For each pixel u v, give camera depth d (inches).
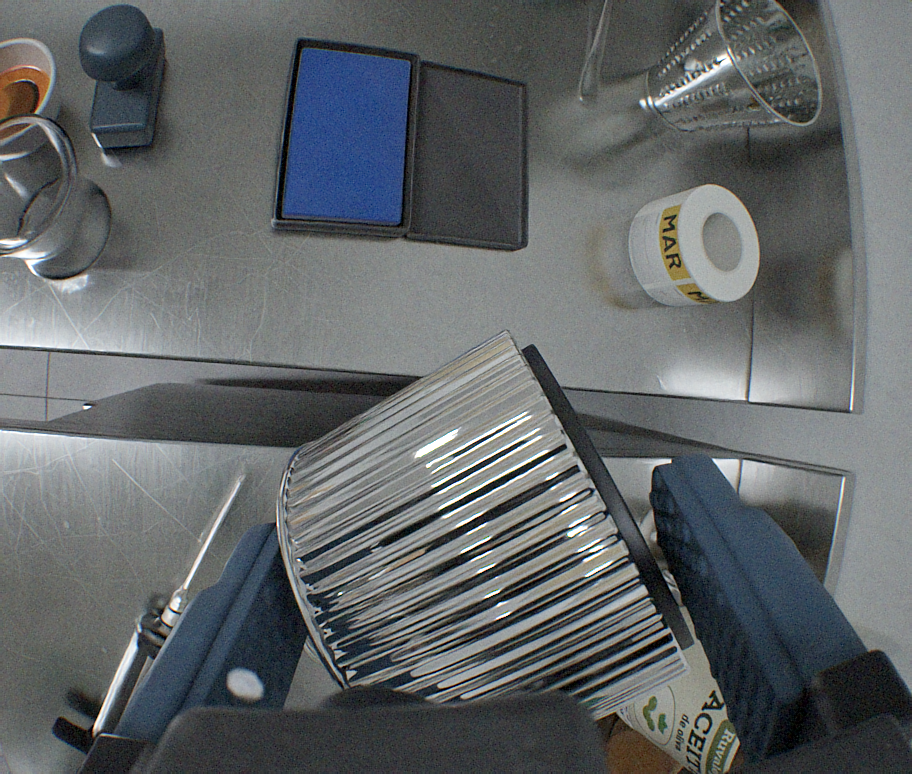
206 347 11.11
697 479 3.47
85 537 10.26
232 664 2.79
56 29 9.06
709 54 11.39
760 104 11.15
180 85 10.42
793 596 2.29
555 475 3.26
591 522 3.16
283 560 3.63
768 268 15.84
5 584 9.50
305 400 28.90
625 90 14.47
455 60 12.65
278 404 24.23
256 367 44.18
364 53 11.53
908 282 11.98
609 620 3.14
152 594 10.83
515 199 13.27
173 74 10.33
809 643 2.00
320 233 11.83
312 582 3.55
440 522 3.42
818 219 13.94
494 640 3.22
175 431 12.20
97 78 7.70
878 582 12.20
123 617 10.58
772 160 15.44
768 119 11.82
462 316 13.07
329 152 11.23
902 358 12.21
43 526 9.89
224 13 10.57
